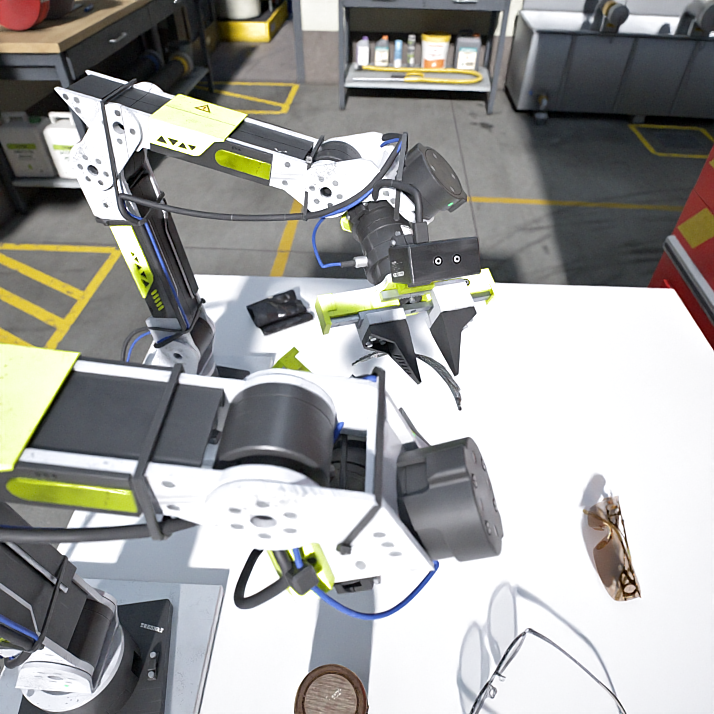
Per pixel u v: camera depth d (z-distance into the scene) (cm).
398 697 56.1
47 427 23.6
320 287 108.7
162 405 24.9
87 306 236.8
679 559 67.3
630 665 58.4
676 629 61.1
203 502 23.8
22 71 246.1
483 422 83.5
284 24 629.8
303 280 110.4
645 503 73.2
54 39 236.2
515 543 68.9
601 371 91.9
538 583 65.1
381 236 53.1
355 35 437.1
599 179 333.8
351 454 32.6
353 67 434.9
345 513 23.0
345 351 95.0
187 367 73.3
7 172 278.6
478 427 82.8
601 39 367.1
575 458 78.6
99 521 70.6
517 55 409.3
